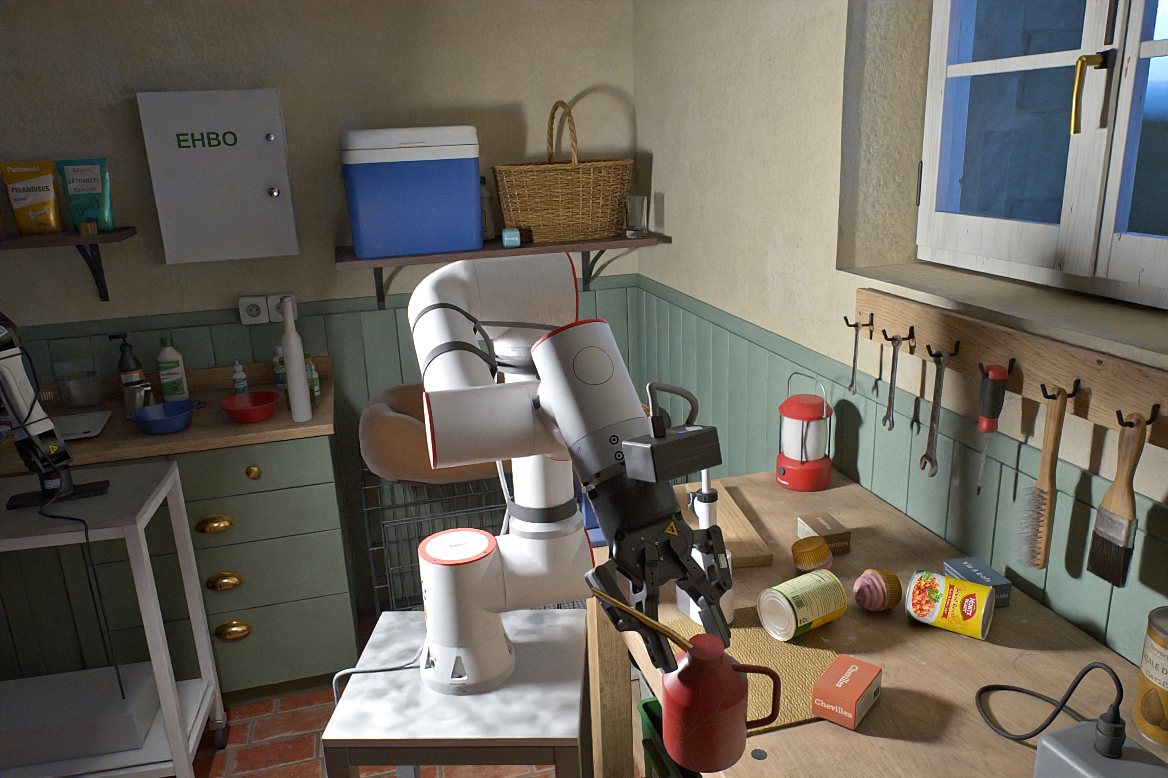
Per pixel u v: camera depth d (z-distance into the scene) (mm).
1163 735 989
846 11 1626
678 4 2378
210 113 2364
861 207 1744
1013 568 1354
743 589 1372
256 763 2324
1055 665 1151
